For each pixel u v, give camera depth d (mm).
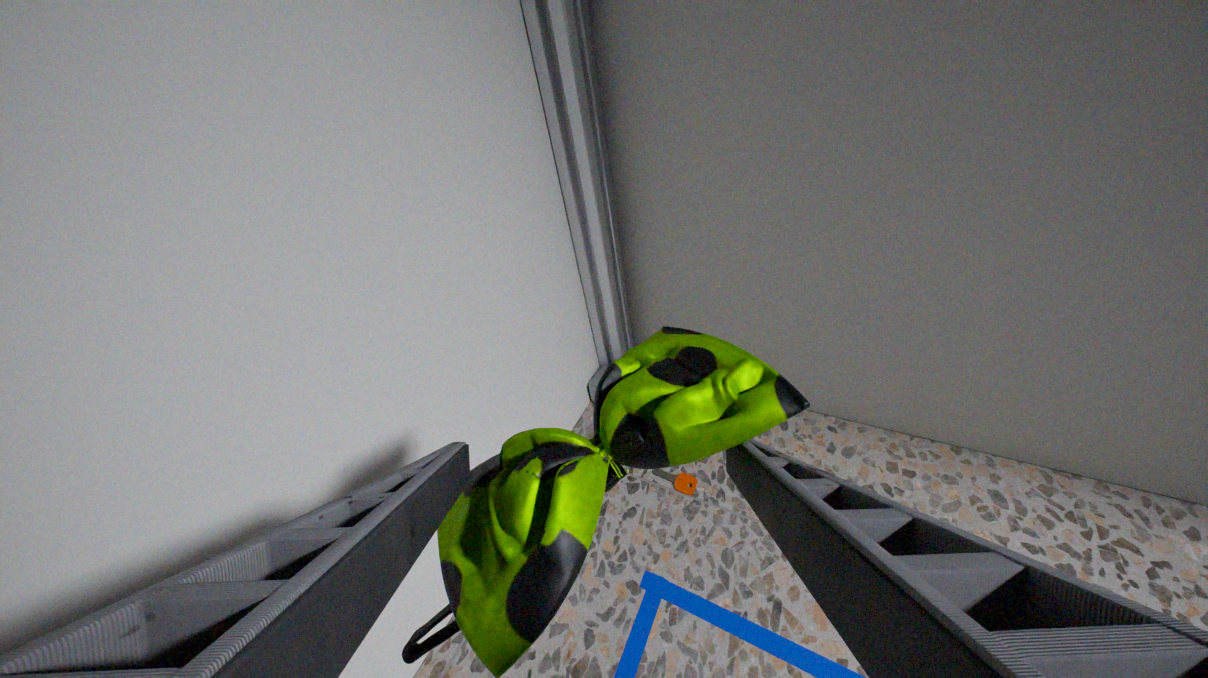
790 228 363
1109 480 375
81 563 157
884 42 262
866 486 406
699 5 293
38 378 140
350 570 60
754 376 111
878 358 403
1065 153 256
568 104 342
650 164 384
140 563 172
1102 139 245
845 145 306
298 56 190
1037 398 358
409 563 78
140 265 157
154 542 175
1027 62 240
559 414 479
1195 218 248
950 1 238
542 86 343
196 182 167
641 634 335
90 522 157
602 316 504
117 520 163
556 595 83
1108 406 336
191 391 177
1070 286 297
